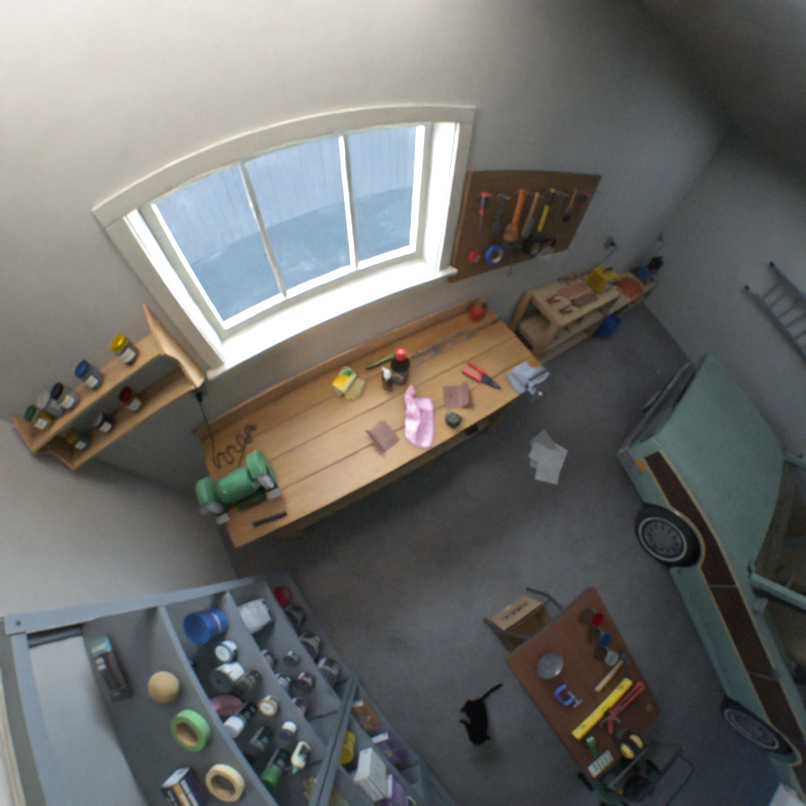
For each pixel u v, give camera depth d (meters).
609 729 0.686
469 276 1.403
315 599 1.703
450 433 1.356
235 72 0.300
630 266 2.686
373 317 1.353
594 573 1.751
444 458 2.180
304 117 0.467
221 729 0.385
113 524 0.861
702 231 1.839
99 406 0.756
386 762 0.809
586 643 0.973
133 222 0.448
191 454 1.391
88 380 0.578
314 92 0.423
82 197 0.306
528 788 0.896
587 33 0.376
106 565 0.699
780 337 1.435
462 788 0.949
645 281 2.624
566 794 0.816
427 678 1.449
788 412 1.519
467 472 2.136
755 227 1.264
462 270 1.333
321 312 1.152
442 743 1.171
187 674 0.445
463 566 1.835
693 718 0.924
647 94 0.619
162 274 0.611
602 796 0.701
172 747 0.318
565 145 0.846
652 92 0.609
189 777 0.271
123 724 0.314
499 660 1.495
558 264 1.791
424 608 1.701
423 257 1.304
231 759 0.336
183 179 0.436
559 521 1.958
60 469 0.668
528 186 0.991
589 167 1.014
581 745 0.678
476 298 1.494
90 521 0.728
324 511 1.803
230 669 0.695
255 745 0.508
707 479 1.214
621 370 2.594
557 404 2.394
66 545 0.553
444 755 1.114
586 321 2.236
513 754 1.077
